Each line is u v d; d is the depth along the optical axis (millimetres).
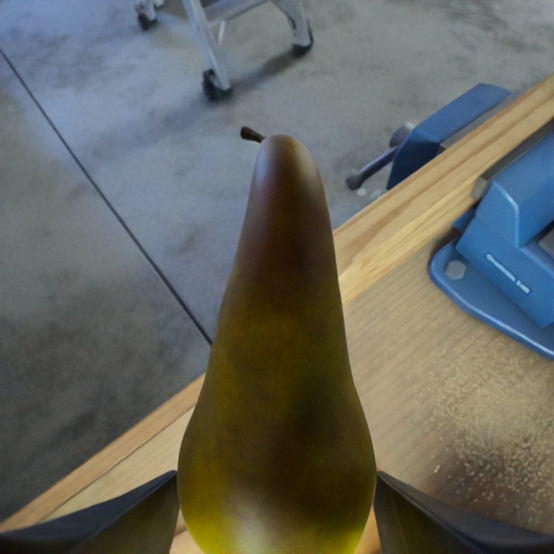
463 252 424
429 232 366
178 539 352
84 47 2007
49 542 65
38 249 1542
